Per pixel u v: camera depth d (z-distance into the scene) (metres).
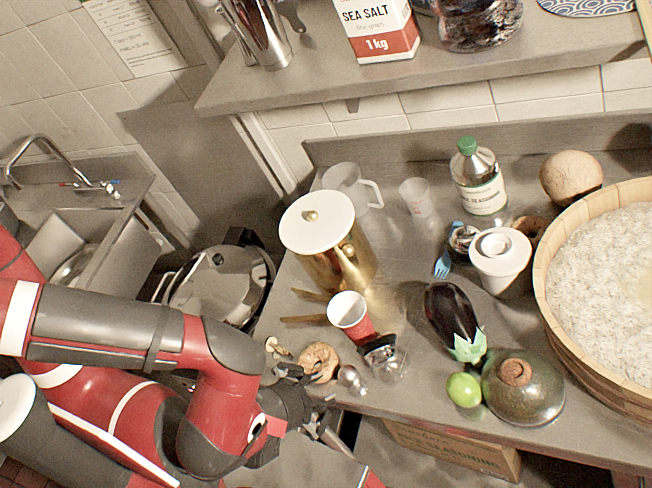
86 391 0.897
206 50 1.411
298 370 0.972
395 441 1.573
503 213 1.188
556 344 0.896
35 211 2.217
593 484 1.300
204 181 1.903
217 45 1.417
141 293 2.540
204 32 1.389
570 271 0.969
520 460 1.378
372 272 1.216
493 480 1.398
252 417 0.755
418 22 0.922
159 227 2.311
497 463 1.317
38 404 0.646
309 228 1.164
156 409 0.833
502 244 1.031
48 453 0.656
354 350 1.127
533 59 0.736
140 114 1.753
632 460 0.798
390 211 1.342
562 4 0.774
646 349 0.832
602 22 0.717
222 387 0.714
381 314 1.156
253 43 0.990
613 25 0.704
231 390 0.715
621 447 0.814
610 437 0.828
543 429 0.876
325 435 1.404
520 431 0.889
